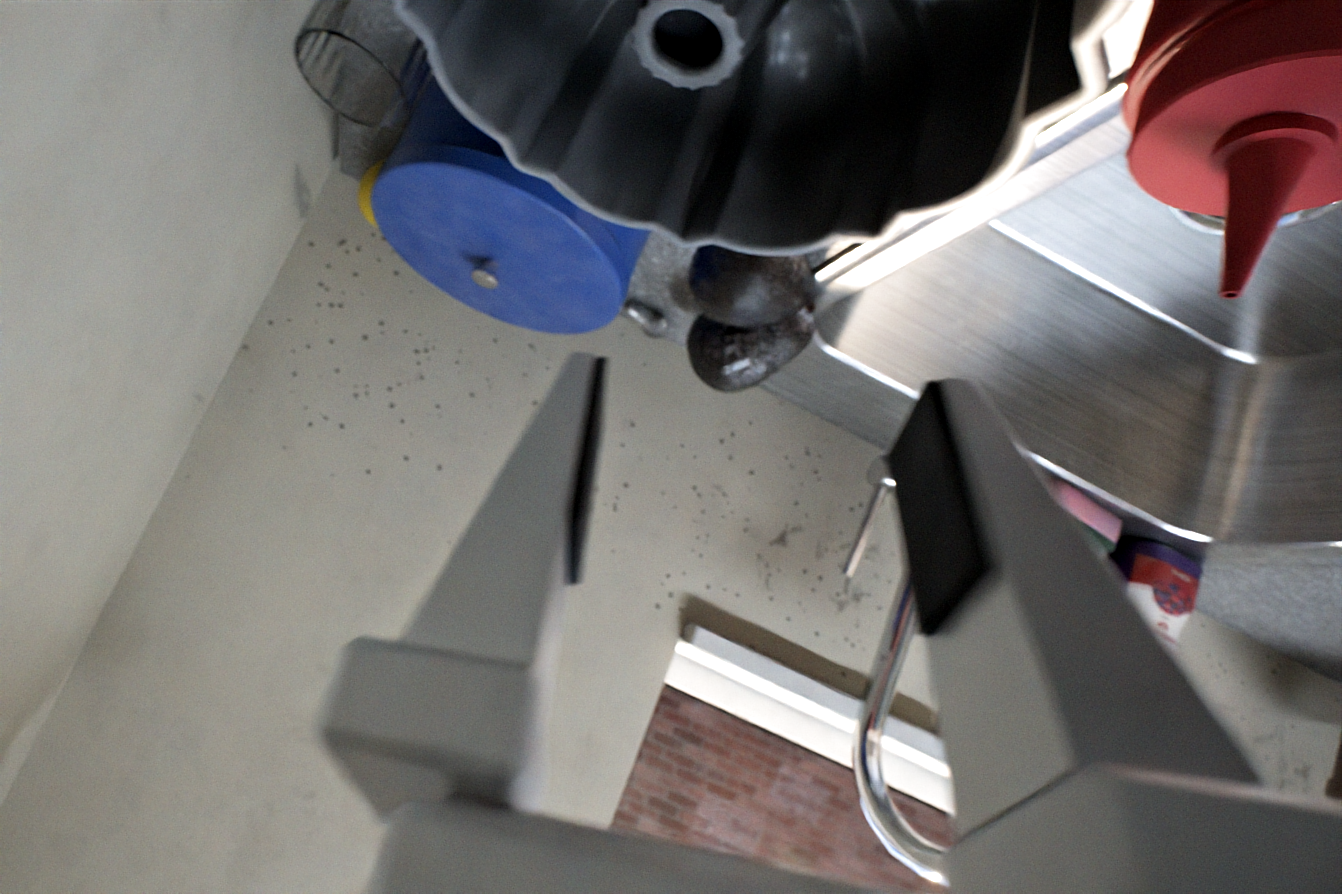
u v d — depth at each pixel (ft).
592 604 2.224
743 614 2.298
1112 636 0.234
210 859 1.980
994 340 2.032
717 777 14.726
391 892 0.172
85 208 1.068
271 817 2.016
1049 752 0.219
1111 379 2.074
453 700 0.228
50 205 0.985
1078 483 2.056
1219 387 2.112
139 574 2.029
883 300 1.993
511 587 0.269
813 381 2.155
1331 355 1.961
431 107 1.514
